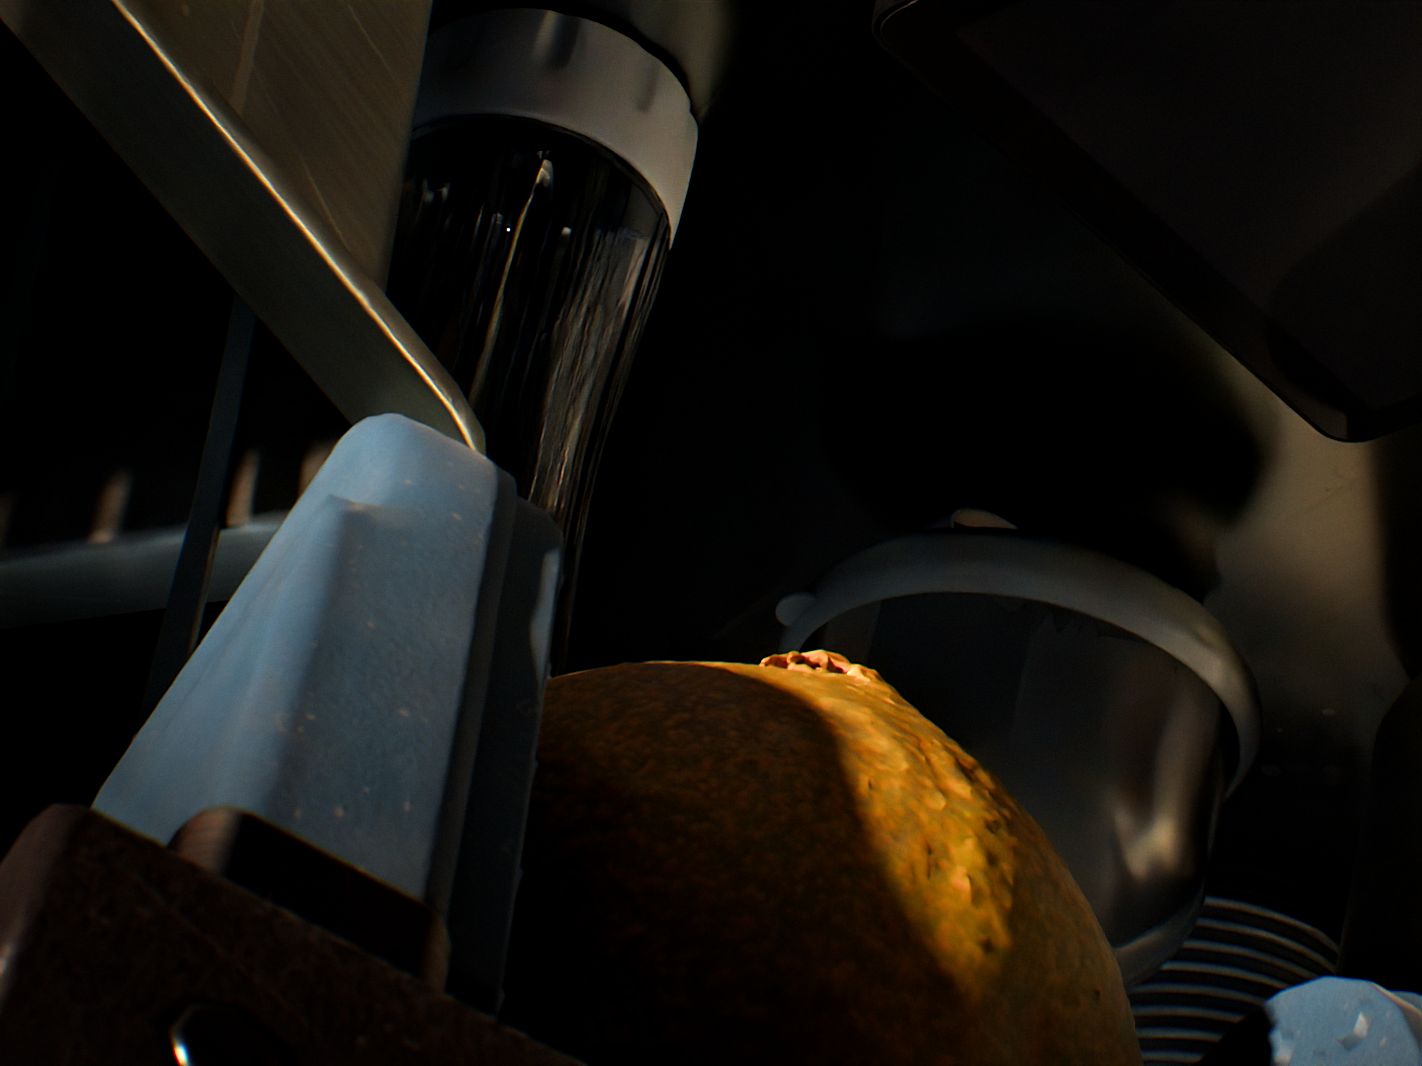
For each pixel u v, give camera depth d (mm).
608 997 155
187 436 507
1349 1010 175
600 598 780
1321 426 662
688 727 169
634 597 778
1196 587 745
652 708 171
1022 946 165
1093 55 583
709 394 709
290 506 491
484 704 138
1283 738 793
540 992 155
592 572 771
